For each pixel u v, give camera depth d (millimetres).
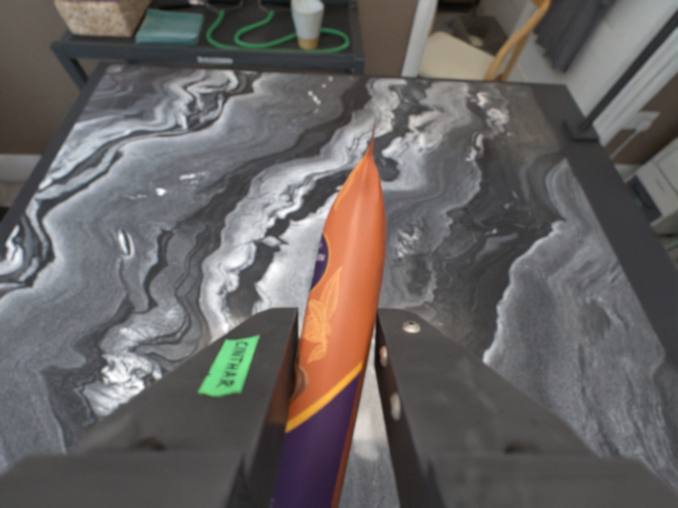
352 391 100
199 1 920
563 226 557
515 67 2105
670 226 1585
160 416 66
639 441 396
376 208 112
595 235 551
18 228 488
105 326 424
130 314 434
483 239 532
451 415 67
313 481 92
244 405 69
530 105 724
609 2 1378
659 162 1536
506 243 531
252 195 547
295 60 837
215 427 63
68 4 758
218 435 61
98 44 785
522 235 542
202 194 542
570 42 1575
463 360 88
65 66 824
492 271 503
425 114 685
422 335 101
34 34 1065
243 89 687
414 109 691
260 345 93
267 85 699
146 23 843
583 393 420
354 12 978
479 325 458
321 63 847
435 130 661
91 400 381
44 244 477
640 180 1624
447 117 684
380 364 107
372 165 112
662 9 1209
